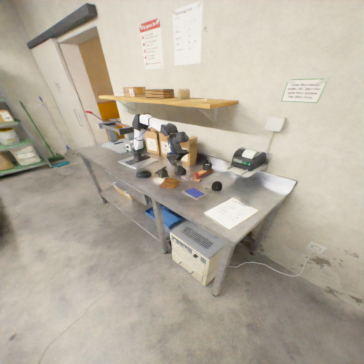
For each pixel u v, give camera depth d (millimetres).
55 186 2635
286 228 1221
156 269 1440
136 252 1587
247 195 984
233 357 975
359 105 688
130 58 1403
